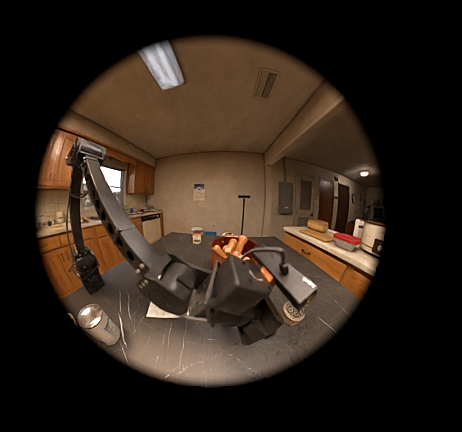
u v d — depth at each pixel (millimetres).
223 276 100
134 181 1594
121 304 164
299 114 555
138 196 2023
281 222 1915
